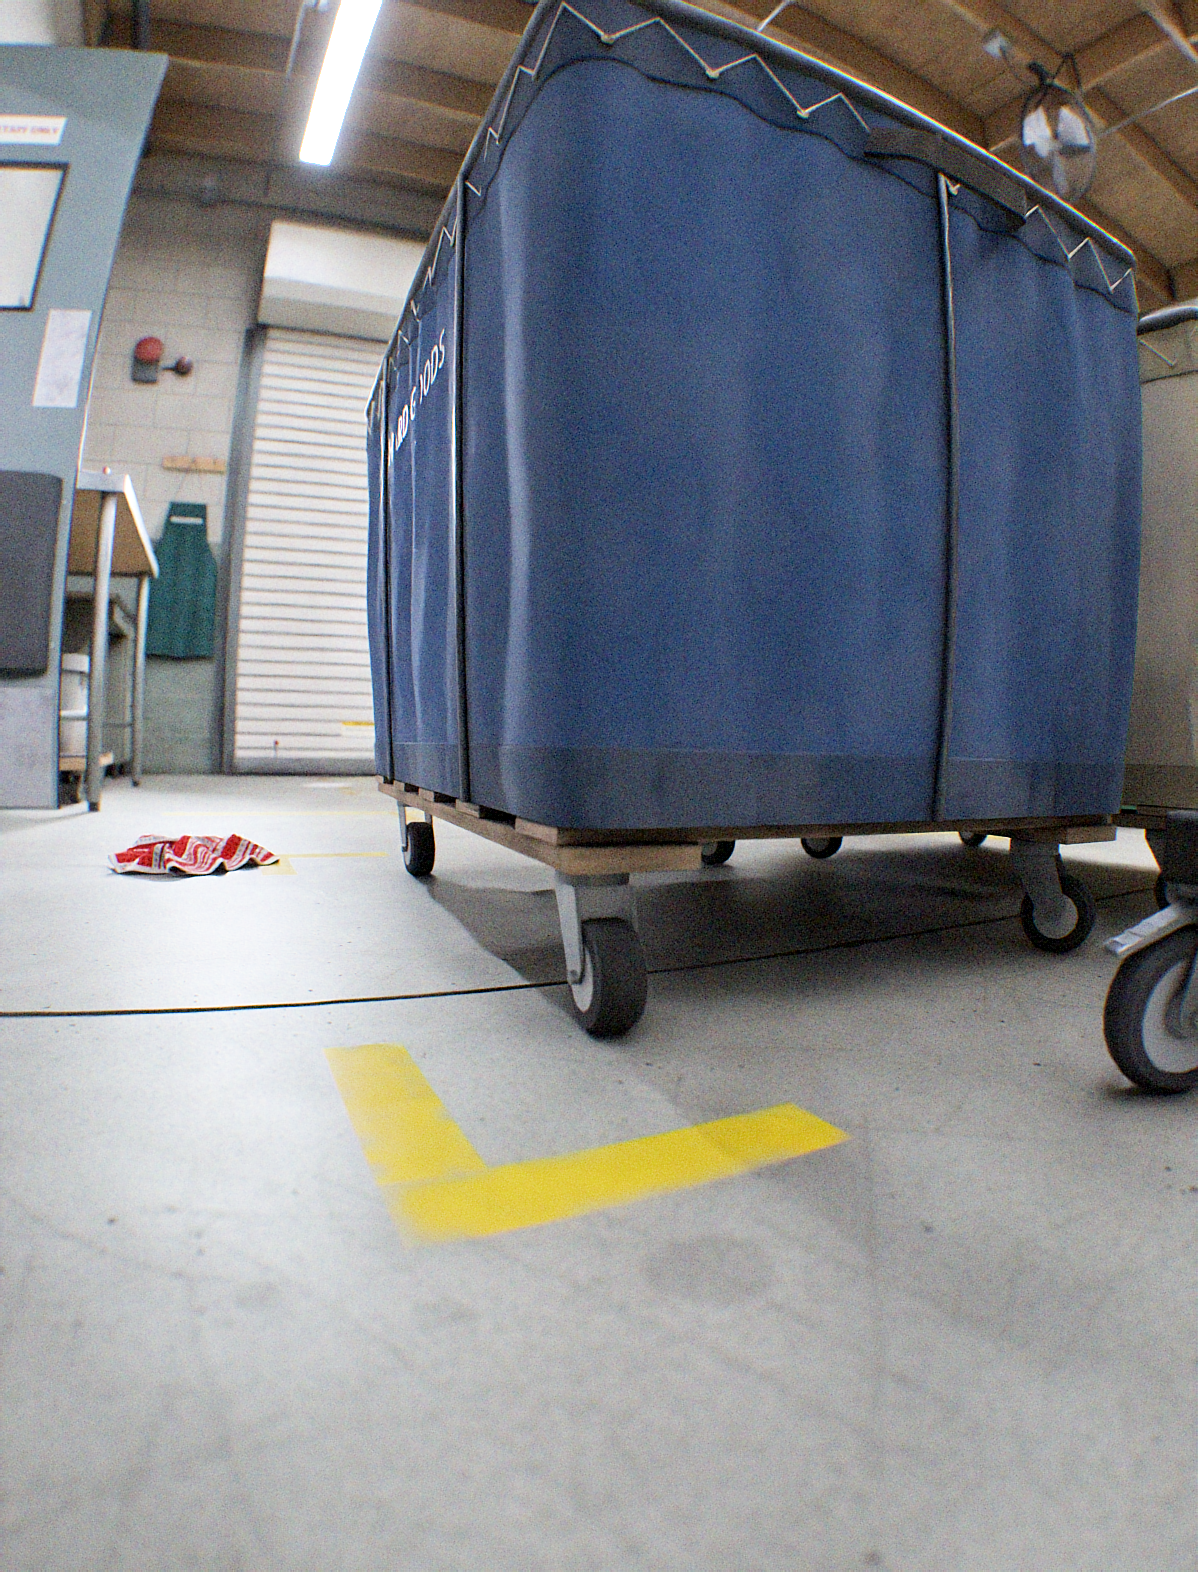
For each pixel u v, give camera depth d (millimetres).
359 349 4131
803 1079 447
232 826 1667
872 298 506
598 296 438
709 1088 437
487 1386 202
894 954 738
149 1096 375
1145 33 2303
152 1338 201
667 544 462
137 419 3668
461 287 623
